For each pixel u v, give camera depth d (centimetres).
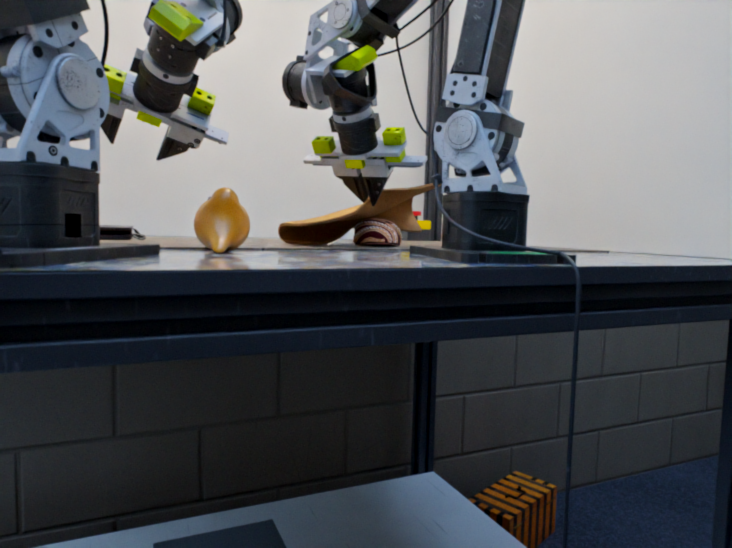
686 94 86.1
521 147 122.0
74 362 37.2
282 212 137.8
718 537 76.1
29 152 41.2
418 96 151.1
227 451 144.0
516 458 185.7
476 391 176.3
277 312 42.8
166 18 55.3
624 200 97.0
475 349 174.8
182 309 39.8
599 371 198.7
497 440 181.6
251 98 132.3
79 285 36.0
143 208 124.3
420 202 154.2
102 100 48.3
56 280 35.4
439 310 50.4
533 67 118.2
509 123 61.3
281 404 149.1
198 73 126.7
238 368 143.3
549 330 54.7
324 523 127.5
